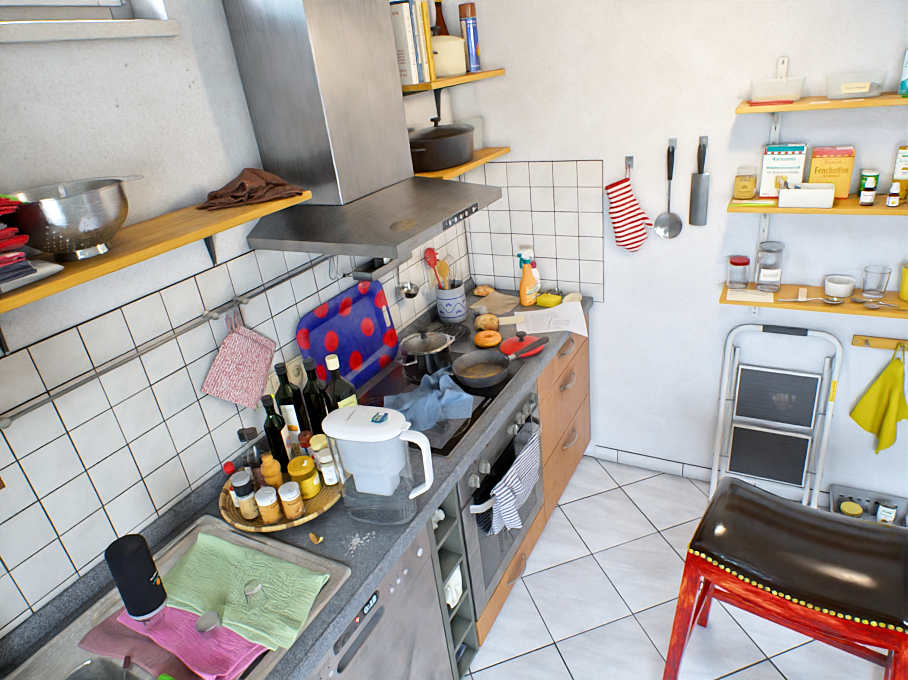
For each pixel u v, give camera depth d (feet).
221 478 5.350
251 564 4.477
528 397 6.773
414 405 6.098
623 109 7.157
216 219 4.226
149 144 4.456
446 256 7.832
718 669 6.271
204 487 5.207
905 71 5.547
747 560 4.680
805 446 7.533
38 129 3.798
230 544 4.635
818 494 7.619
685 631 5.200
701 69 6.599
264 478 4.915
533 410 6.999
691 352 8.097
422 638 5.188
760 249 6.860
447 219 5.227
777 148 6.348
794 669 6.184
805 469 7.613
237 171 5.185
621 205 7.501
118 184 3.580
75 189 3.880
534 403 6.832
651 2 6.544
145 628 4.055
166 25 4.389
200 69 4.754
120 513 4.585
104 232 3.556
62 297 4.045
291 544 4.641
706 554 4.810
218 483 5.318
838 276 6.772
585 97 7.300
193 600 4.202
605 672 6.374
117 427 4.480
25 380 3.888
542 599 7.296
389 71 5.524
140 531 4.747
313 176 5.189
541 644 6.752
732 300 6.878
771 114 6.476
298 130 5.047
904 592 4.176
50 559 4.165
